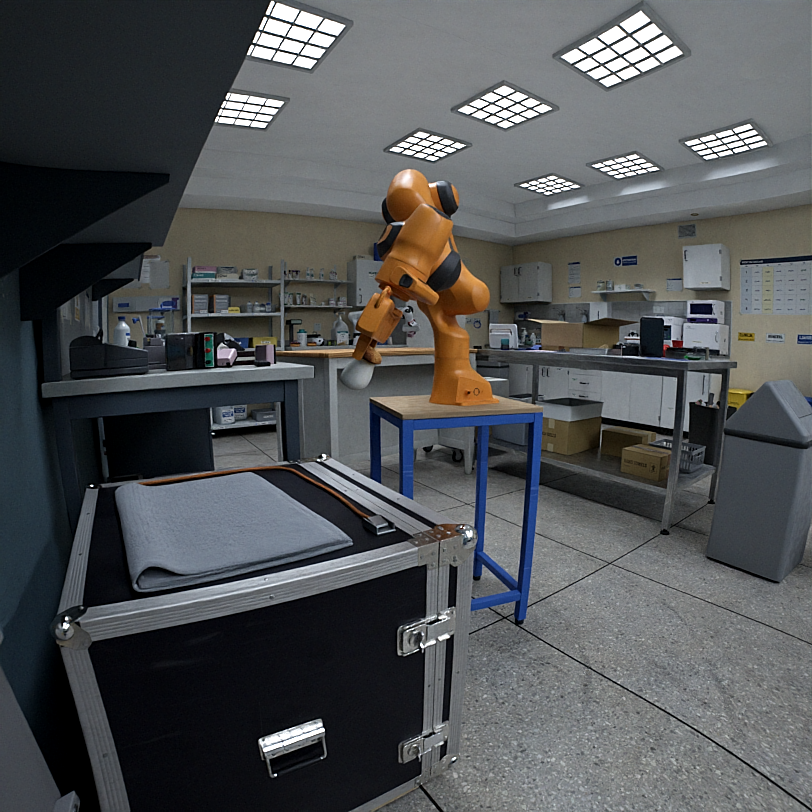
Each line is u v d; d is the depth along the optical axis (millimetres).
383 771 725
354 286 5382
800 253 3571
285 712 600
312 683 619
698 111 2799
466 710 1097
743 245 4027
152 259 4290
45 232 443
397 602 684
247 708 565
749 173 3365
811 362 3605
